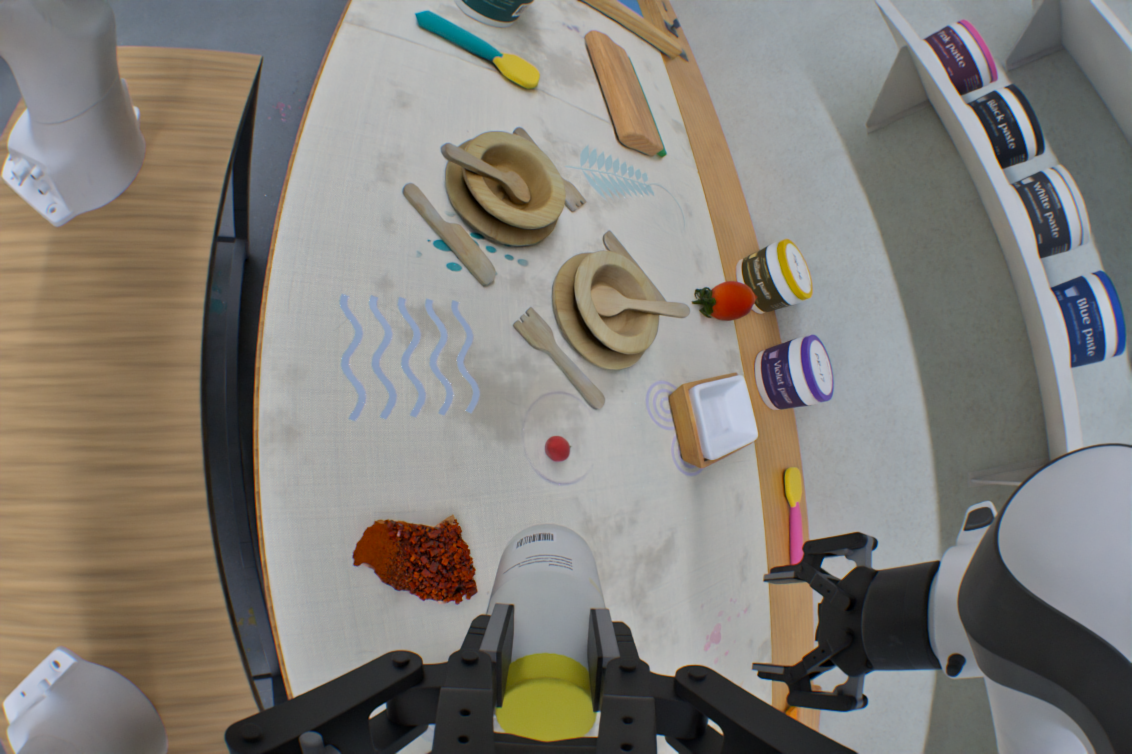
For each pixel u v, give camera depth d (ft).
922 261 1.827
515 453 1.204
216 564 1.031
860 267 2.110
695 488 1.655
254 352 2.991
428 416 1.070
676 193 2.107
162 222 1.098
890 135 1.907
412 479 1.004
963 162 1.592
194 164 1.194
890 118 1.879
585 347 1.406
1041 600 0.209
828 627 0.842
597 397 1.412
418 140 1.223
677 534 1.534
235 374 2.526
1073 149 1.078
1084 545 0.194
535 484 1.219
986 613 0.268
